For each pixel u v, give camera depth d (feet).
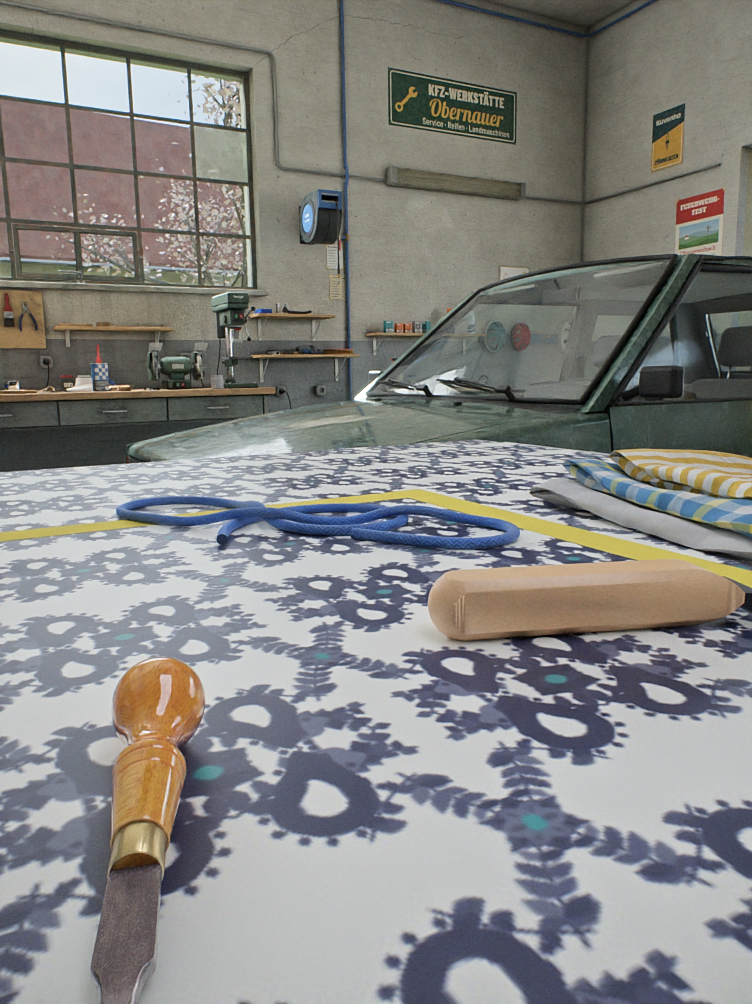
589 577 1.200
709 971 0.535
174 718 0.798
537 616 1.187
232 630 1.261
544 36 20.201
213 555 1.786
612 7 19.692
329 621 1.299
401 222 18.979
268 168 17.212
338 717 0.937
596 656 1.122
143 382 16.569
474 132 19.595
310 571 1.628
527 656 1.126
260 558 1.750
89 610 1.382
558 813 0.727
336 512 2.308
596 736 0.878
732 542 1.684
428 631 1.241
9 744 0.882
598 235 21.203
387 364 19.350
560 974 0.534
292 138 17.382
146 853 0.606
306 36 17.205
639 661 1.100
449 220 19.616
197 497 2.473
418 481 2.929
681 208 18.677
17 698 1.008
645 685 1.017
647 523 1.905
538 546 1.823
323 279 18.219
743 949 0.554
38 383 15.593
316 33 17.304
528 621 1.186
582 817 0.720
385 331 18.780
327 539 1.937
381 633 1.235
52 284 15.364
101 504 2.521
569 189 21.311
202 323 16.992
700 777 0.787
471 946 0.561
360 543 1.886
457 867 0.651
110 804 0.755
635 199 19.940
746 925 0.578
